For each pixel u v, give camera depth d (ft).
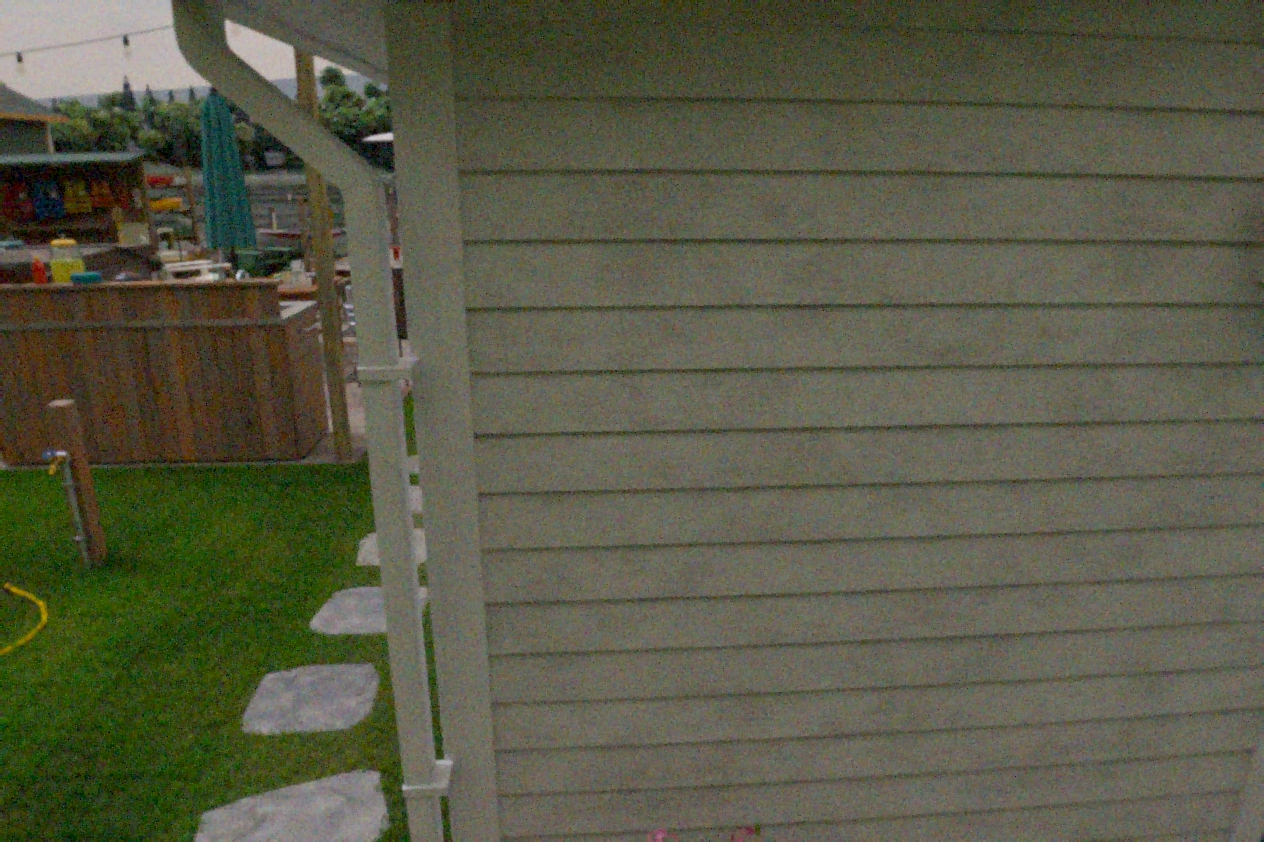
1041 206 4.757
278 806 7.835
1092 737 5.925
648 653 5.474
